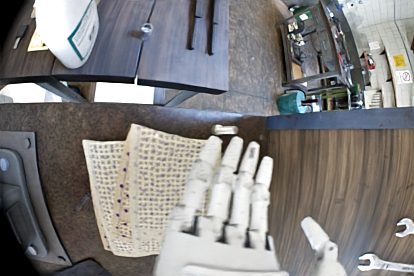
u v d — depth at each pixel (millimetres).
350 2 1589
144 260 159
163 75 234
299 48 1982
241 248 68
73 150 121
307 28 2844
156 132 157
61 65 122
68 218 100
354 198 164
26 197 51
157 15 217
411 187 86
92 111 139
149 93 822
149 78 220
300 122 257
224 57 311
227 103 1367
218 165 218
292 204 263
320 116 224
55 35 61
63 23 61
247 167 123
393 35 1555
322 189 215
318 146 229
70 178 114
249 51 1559
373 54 2146
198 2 248
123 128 165
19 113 60
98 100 633
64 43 80
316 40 2765
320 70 3042
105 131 150
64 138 113
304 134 253
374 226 122
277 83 1852
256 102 1598
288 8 2313
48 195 85
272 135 318
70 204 107
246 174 121
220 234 74
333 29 1338
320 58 2899
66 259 71
